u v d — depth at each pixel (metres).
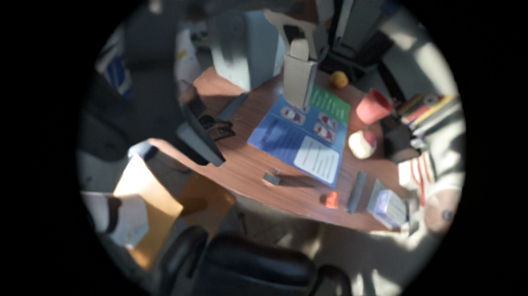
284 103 0.324
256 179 0.238
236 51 0.218
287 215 0.869
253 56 0.217
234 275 0.283
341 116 0.335
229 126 0.270
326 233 0.727
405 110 0.282
